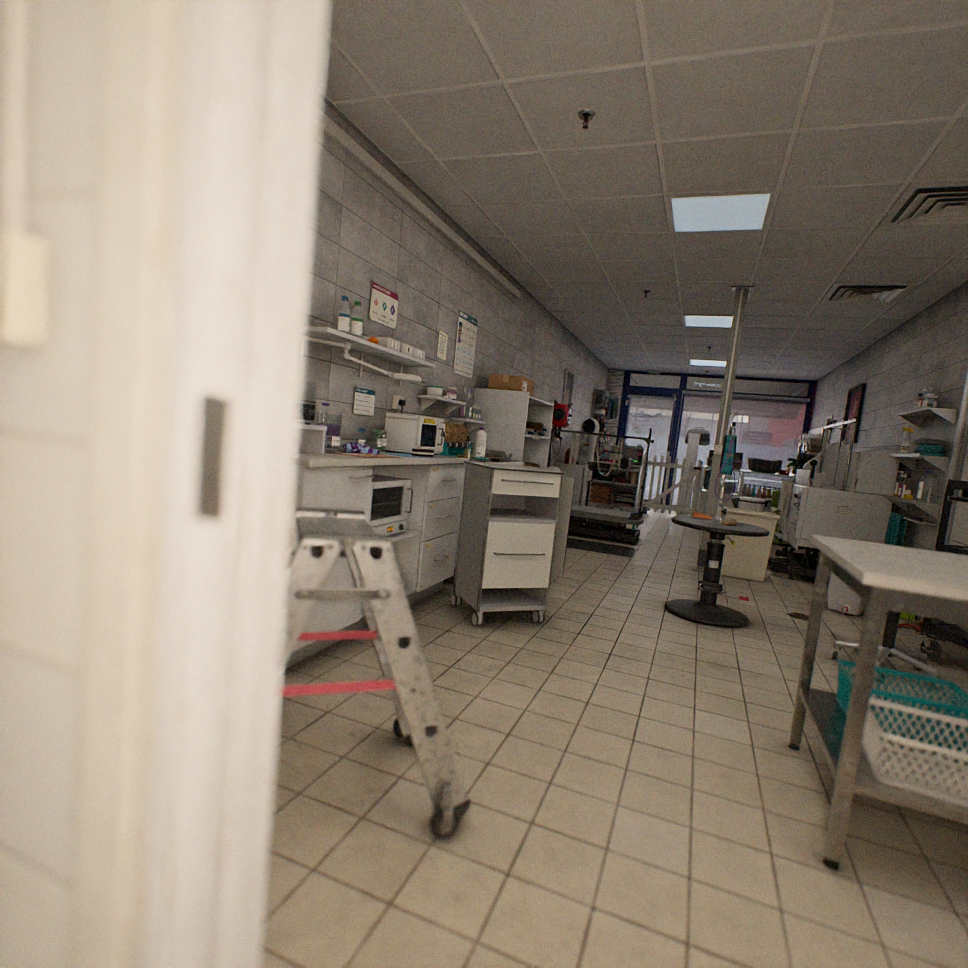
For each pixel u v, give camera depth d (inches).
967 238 138.96
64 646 19.50
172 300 16.93
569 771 71.79
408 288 143.79
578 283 212.35
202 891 19.74
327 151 109.27
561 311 261.00
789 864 59.11
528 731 80.58
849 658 126.42
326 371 117.69
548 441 218.16
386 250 132.39
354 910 48.15
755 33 79.62
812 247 154.64
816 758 81.30
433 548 133.61
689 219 143.72
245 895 21.92
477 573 122.52
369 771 67.56
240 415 18.50
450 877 52.77
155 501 17.51
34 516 19.68
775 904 53.54
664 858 58.11
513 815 62.34
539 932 47.86
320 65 19.83
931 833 66.74
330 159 110.36
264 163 17.58
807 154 109.00
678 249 166.52
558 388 297.82
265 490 19.38
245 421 18.42
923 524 165.52
